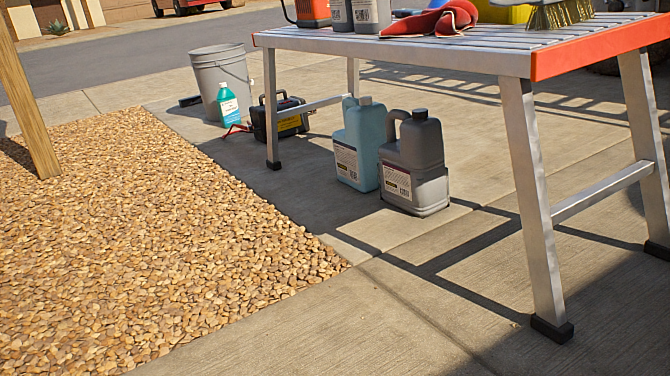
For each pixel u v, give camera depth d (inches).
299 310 40.85
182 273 48.64
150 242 55.99
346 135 58.98
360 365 34.24
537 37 32.19
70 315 44.81
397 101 98.24
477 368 32.56
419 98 98.07
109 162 86.88
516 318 36.43
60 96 163.75
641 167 37.64
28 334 42.67
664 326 33.64
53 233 62.18
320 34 50.59
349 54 45.30
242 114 103.41
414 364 33.65
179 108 120.23
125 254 53.78
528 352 33.22
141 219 62.04
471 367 32.71
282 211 59.13
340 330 37.88
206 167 76.88
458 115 84.25
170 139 94.68
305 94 115.38
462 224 50.18
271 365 35.42
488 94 93.93
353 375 33.48
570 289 38.59
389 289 41.95
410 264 44.84
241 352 37.10
